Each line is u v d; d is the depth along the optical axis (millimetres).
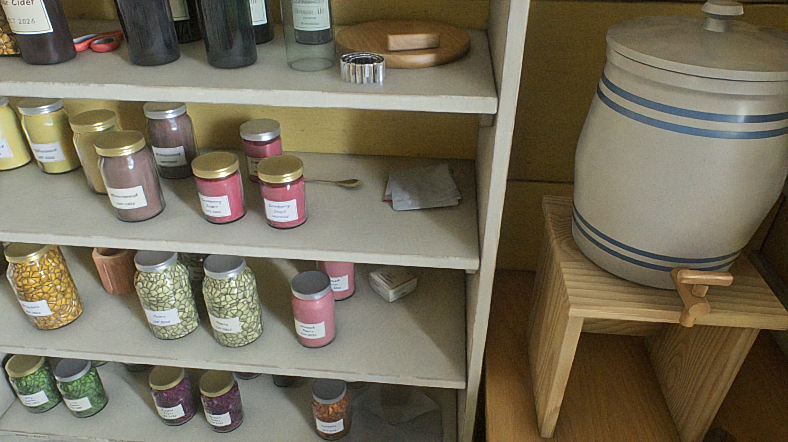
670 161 587
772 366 975
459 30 847
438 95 665
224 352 1006
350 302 1119
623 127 614
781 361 985
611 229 672
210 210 860
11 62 777
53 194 957
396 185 958
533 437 857
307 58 790
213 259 962
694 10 883
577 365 978
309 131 1074
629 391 930
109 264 1100
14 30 738
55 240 863
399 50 756
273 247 827
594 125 662
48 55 759
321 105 687
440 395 1264
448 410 1230
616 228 665
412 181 967
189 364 998
